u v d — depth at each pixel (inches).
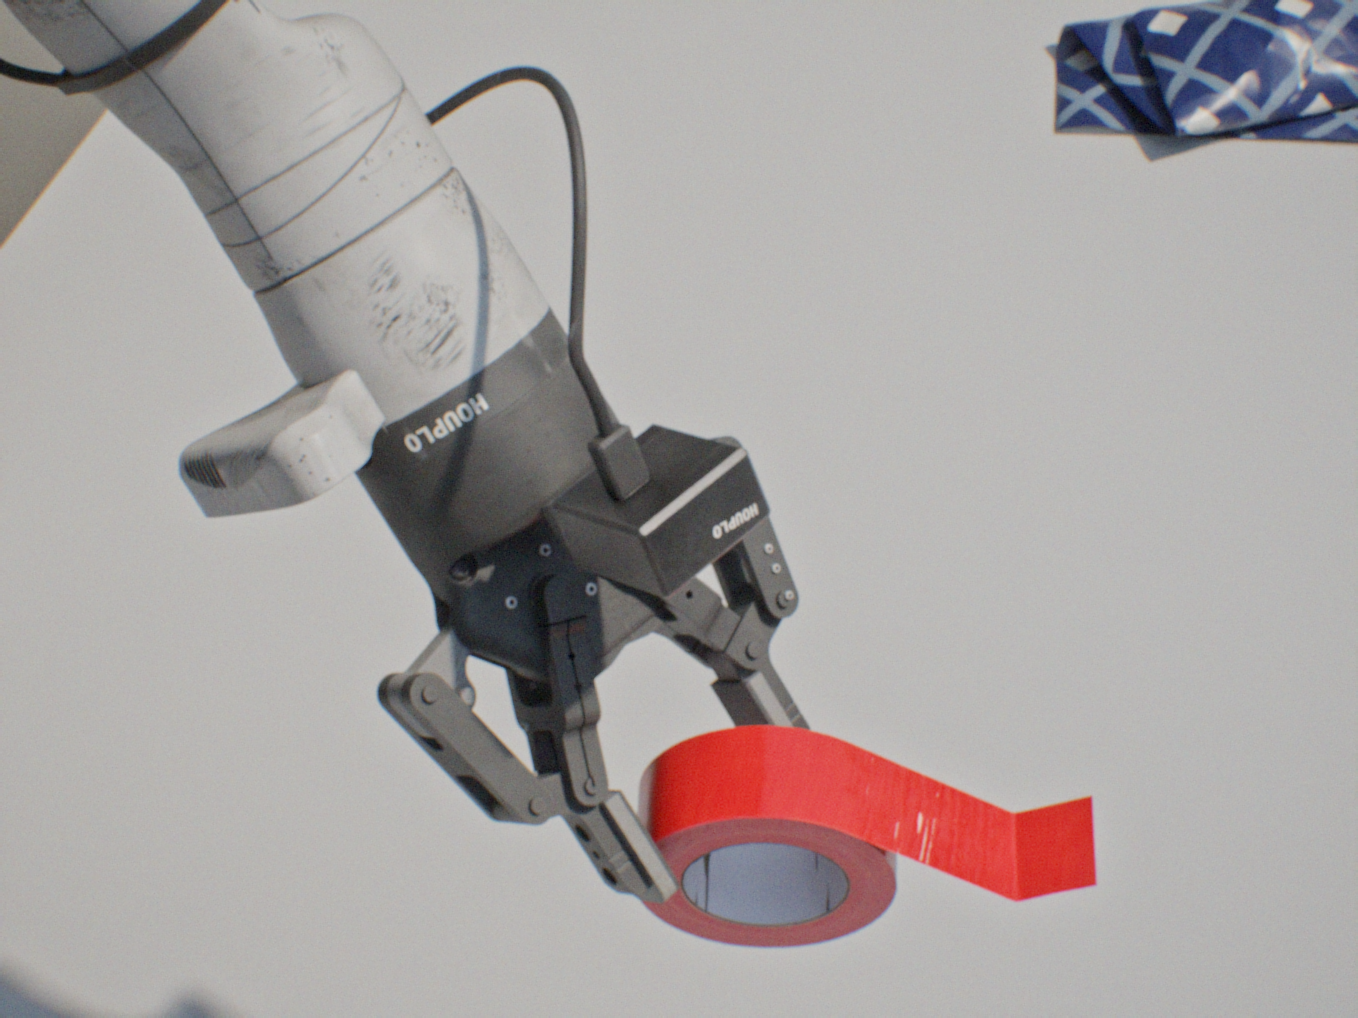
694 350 55.66
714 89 60.38
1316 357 54.66
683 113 59.96
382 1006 46.79
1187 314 55.55
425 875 48.36
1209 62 58.29
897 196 58.05
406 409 31.99
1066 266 56.55
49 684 51.37
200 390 55.73
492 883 48.19
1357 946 46.45
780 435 54.16
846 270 56.80
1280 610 50.89
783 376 55.10
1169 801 48.46
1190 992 46.11
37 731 50.72
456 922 47.74
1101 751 49.19
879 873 34.66
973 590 51.56
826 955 46.94
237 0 30.58
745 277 56.83
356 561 52.78
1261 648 50.38
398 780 49.63
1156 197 57.63
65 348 56.66
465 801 49.28
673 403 54.82
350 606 52.12
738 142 59.31
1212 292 55.89
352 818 49.18
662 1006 46.51
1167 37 58.84
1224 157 58.26
